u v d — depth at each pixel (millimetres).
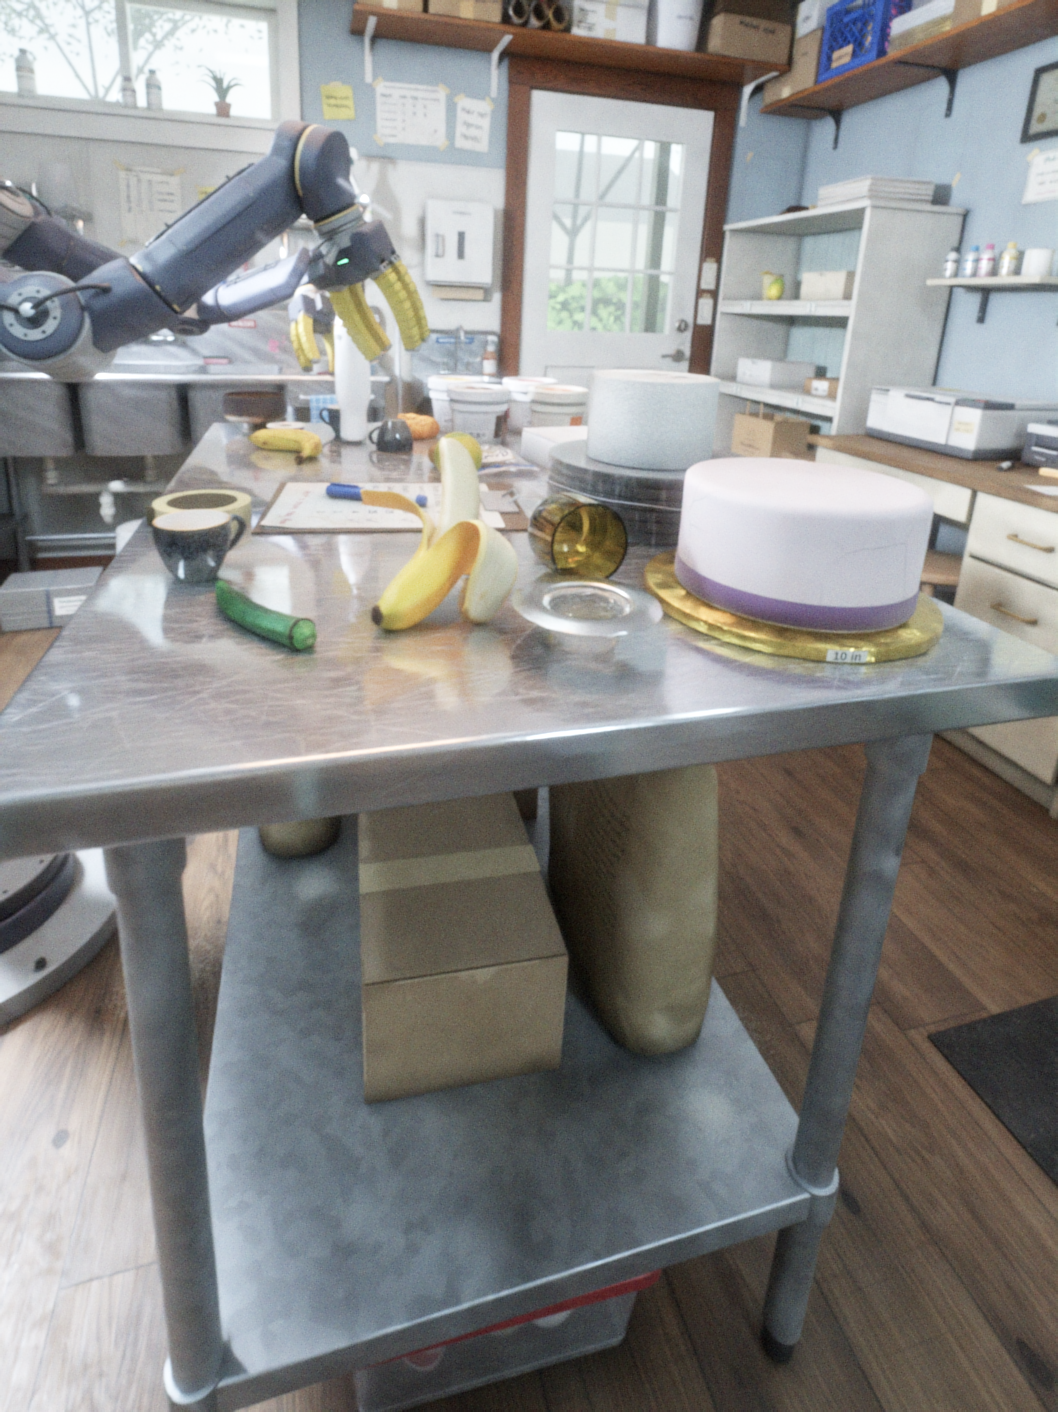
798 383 3172
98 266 1420
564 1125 801
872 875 652
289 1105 810
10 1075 1098
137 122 2664
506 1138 786
